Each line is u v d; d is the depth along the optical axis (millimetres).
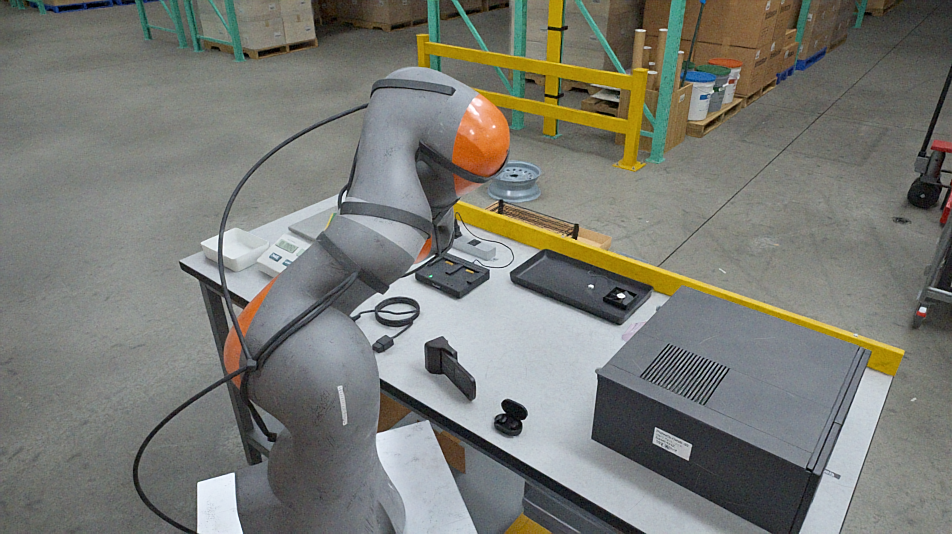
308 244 1821
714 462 1106
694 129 5561
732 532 1093
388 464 1208
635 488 1175
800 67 7676
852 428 1305
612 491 1169
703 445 1106
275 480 950
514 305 1699
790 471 1016
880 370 1458
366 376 862
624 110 5257
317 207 2237
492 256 1918
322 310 853
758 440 1049
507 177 4466
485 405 1367
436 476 1183
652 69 5313
